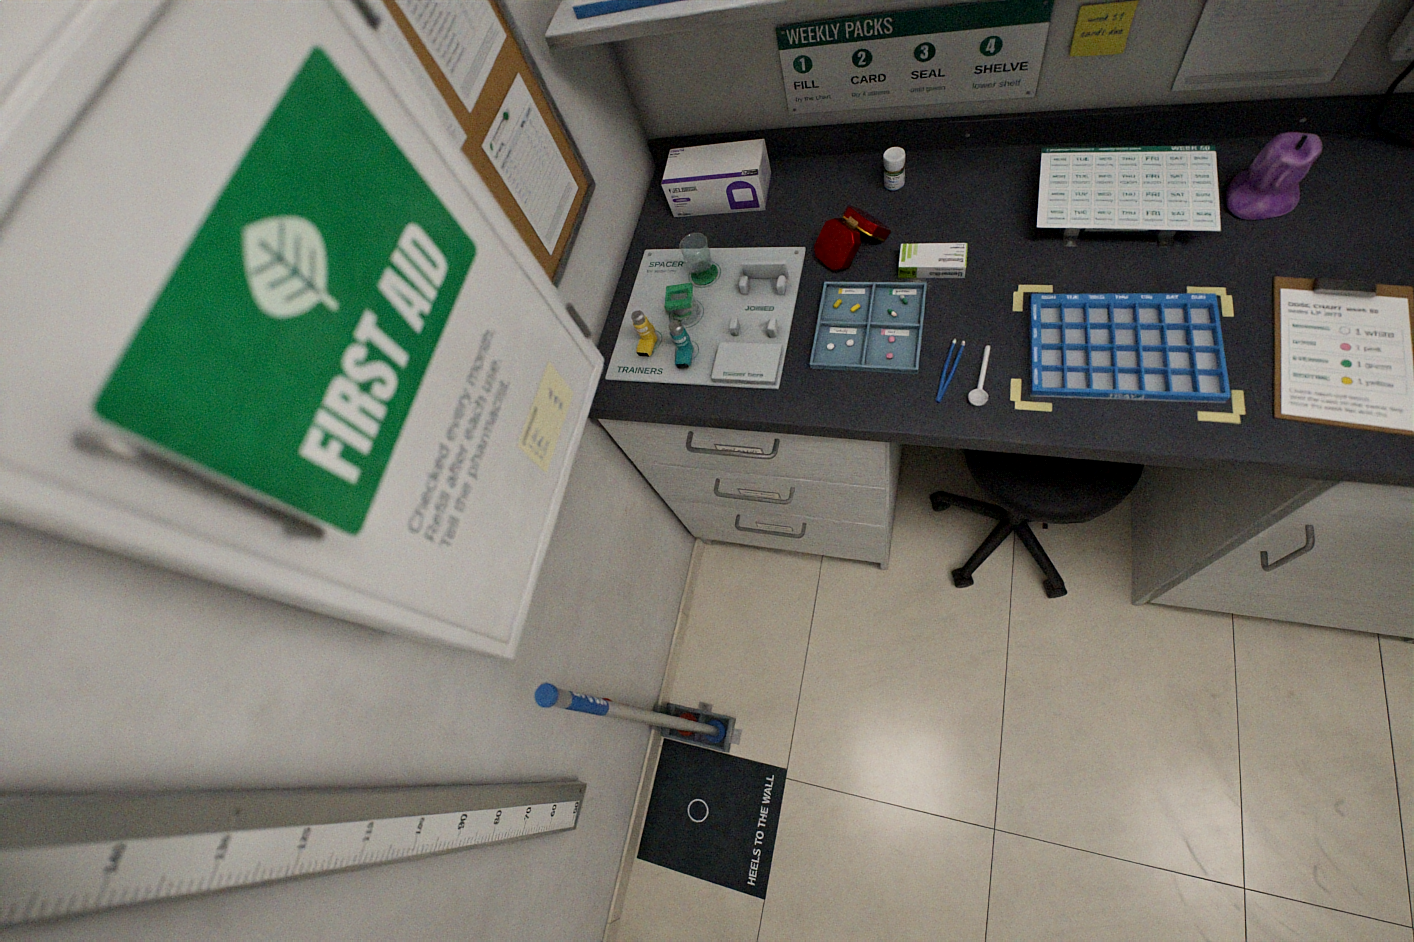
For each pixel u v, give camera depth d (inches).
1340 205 36.43
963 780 60.50
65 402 12.42
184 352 14.48
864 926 58.05
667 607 68.55
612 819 60.33
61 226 12.02
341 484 19.10
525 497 28.44
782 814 63.76
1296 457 31.99
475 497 25.17
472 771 38.88
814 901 59.97
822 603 70.98
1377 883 49.10
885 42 40.60
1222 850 52.83
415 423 21.72
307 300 17.35
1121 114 40.66
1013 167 44.03
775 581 73.45
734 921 61.14
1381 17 32.72
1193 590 52.86
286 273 16.66
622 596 57.35
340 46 17.30
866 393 40.38
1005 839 57.66
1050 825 57.10
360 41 17.77
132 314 13.38
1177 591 53.95
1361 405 31.88
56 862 18.05
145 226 13.41
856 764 63.69
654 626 65.53
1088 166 40.00
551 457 30.09
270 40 15.45
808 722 66.53
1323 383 32.81
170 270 13.99
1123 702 59.22
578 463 47.51
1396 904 48.29
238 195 15.22
